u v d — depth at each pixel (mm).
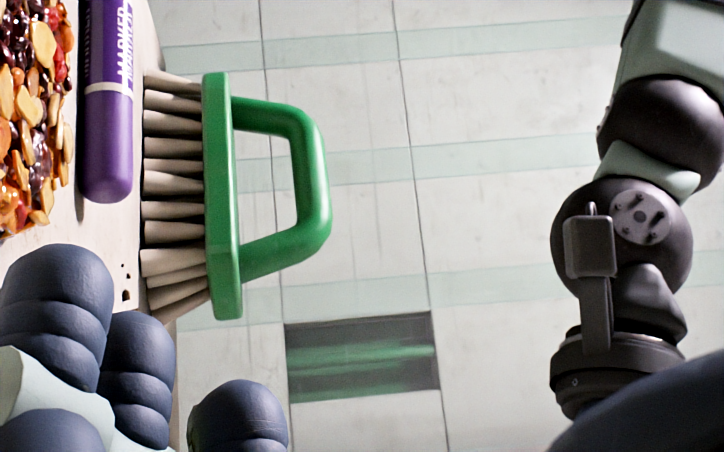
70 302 98
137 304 421
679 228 485
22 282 98
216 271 432
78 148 311
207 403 120
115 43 326
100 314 100
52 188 221
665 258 477
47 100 235
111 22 329
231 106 509
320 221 467
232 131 504
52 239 265
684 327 461
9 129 195
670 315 461
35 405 88
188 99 496
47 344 94
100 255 337
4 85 186
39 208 215
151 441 107
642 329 460
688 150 512
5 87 187
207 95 488
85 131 311
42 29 226
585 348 451
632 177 510
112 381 109
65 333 95
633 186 493
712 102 525
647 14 558
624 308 461
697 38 544
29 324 95
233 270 433
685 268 487
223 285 436
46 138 226
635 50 548
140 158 466
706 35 546
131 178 308
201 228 450
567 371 466
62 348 94
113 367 110
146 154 473
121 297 378
